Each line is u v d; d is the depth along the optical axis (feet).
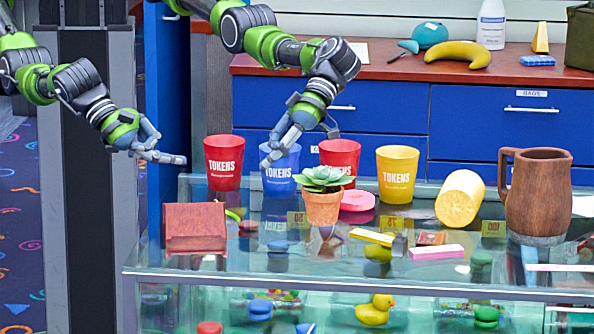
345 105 13.488
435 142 13.520
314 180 8.805
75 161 11.332
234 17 9.362
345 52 8.532
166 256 8.286
